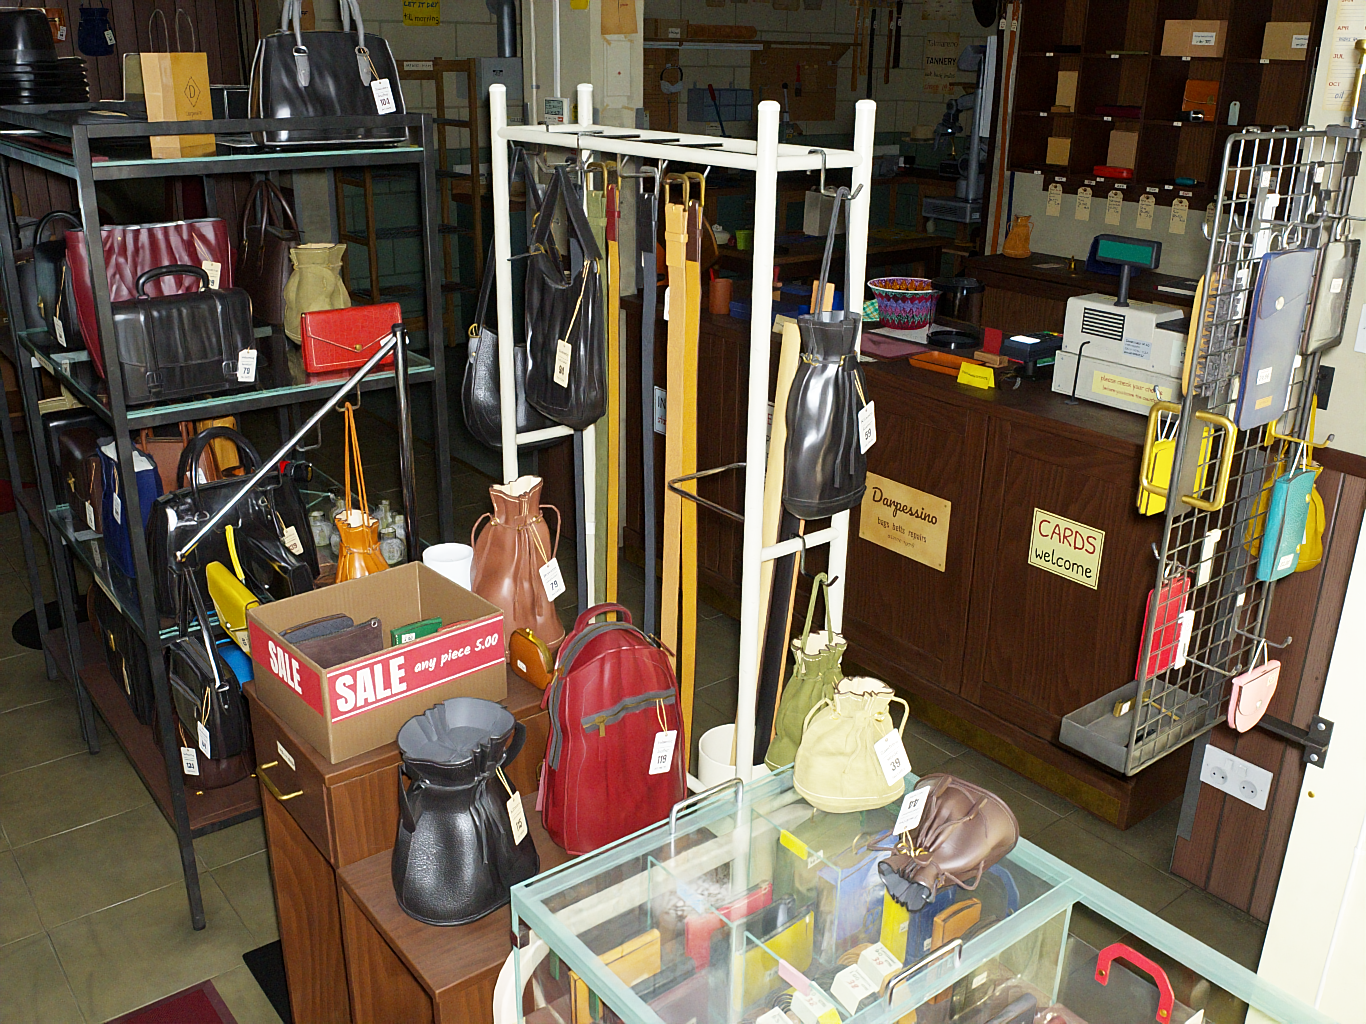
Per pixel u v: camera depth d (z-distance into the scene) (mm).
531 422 1996
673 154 1472
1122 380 2763
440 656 1620
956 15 8483
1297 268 1091
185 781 2468
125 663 2736
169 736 2292
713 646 3672
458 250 7097
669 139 1681
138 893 2551
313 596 1724
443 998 1383
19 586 3978
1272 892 2489
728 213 7543
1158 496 1231
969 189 5820
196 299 2143
